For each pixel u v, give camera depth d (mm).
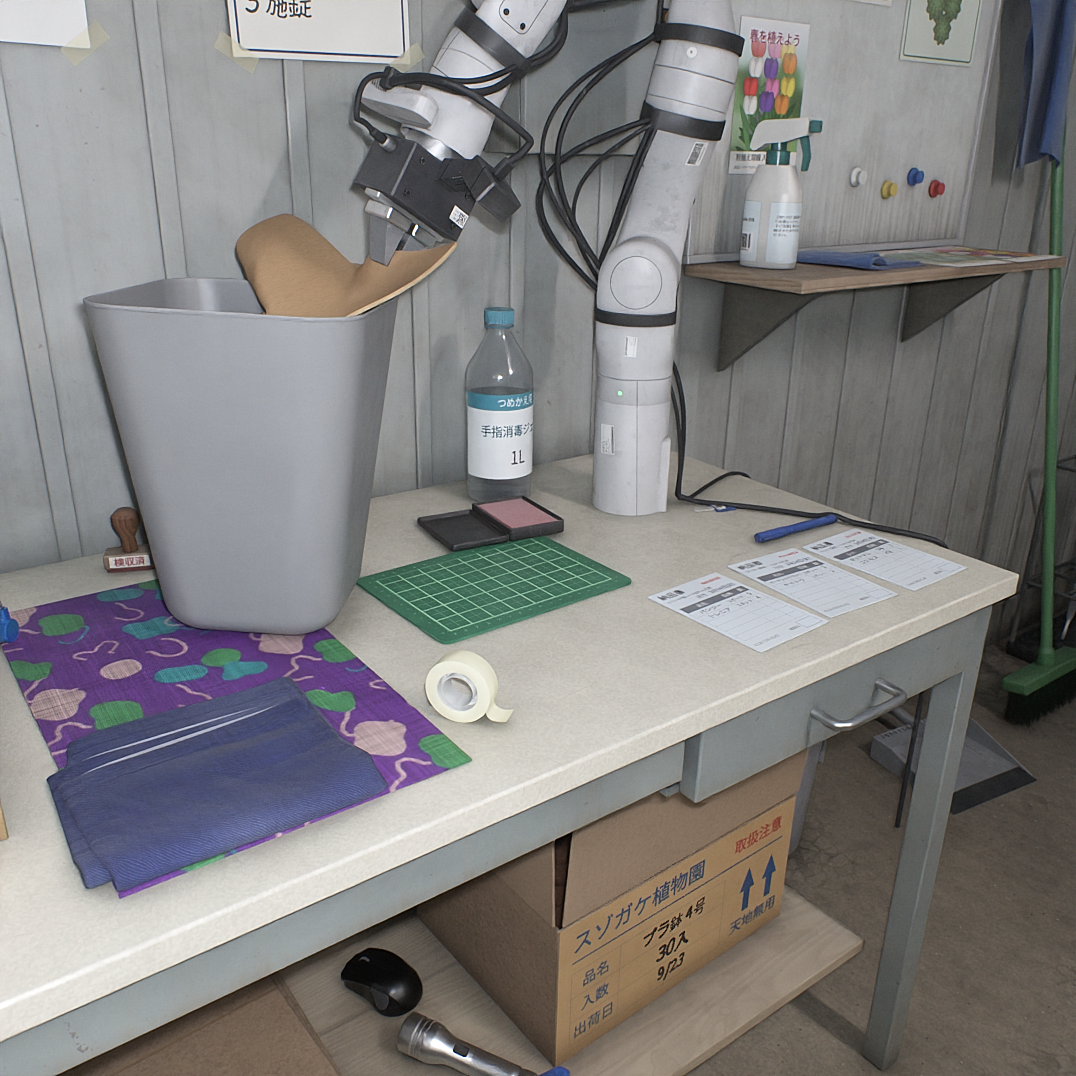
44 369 1016
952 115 1749
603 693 835
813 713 936
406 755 741
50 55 938
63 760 726
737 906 1279
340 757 704
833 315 1753
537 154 1289
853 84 1575
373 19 1104
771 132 1395
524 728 783
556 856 1306
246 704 792
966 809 1892
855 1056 1372
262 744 730
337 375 790
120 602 972
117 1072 1082
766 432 1743
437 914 1290
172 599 883
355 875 645
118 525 1025
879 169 1677
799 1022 1423
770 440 1757
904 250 1747
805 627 955
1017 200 1986
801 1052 1376
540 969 1104
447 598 995
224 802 660
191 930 582
